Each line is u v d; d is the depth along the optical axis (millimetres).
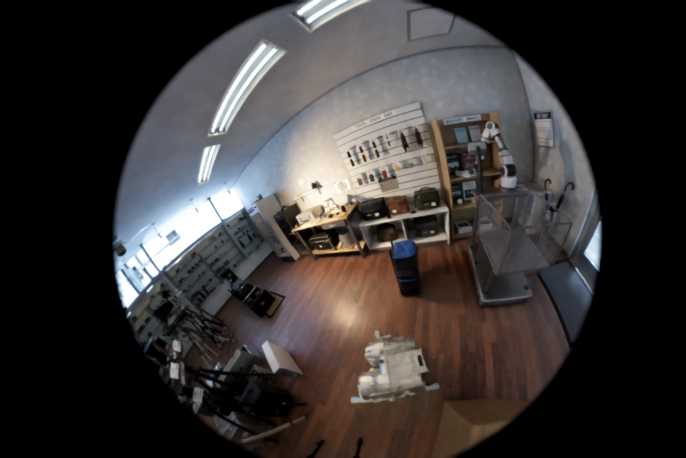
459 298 1061
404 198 1666
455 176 1357
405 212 1764
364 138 1574
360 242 2321
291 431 377
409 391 505
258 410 387
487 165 1211
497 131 607
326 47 500
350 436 358
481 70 519
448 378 558
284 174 2307
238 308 2168
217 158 1325
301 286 2166
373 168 1795
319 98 1352
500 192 730
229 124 895
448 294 1156
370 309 1395
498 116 671
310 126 1651
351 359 972
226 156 1473
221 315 2108
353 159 1797
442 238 1711
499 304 743
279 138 1874
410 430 322
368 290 1637
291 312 1717
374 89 1144
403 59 785
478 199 879
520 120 649
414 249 1117
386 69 930
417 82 944
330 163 1952
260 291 1962
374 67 940
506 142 923
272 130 1669
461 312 944
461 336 777
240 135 1243
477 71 554
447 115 1082
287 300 1969
